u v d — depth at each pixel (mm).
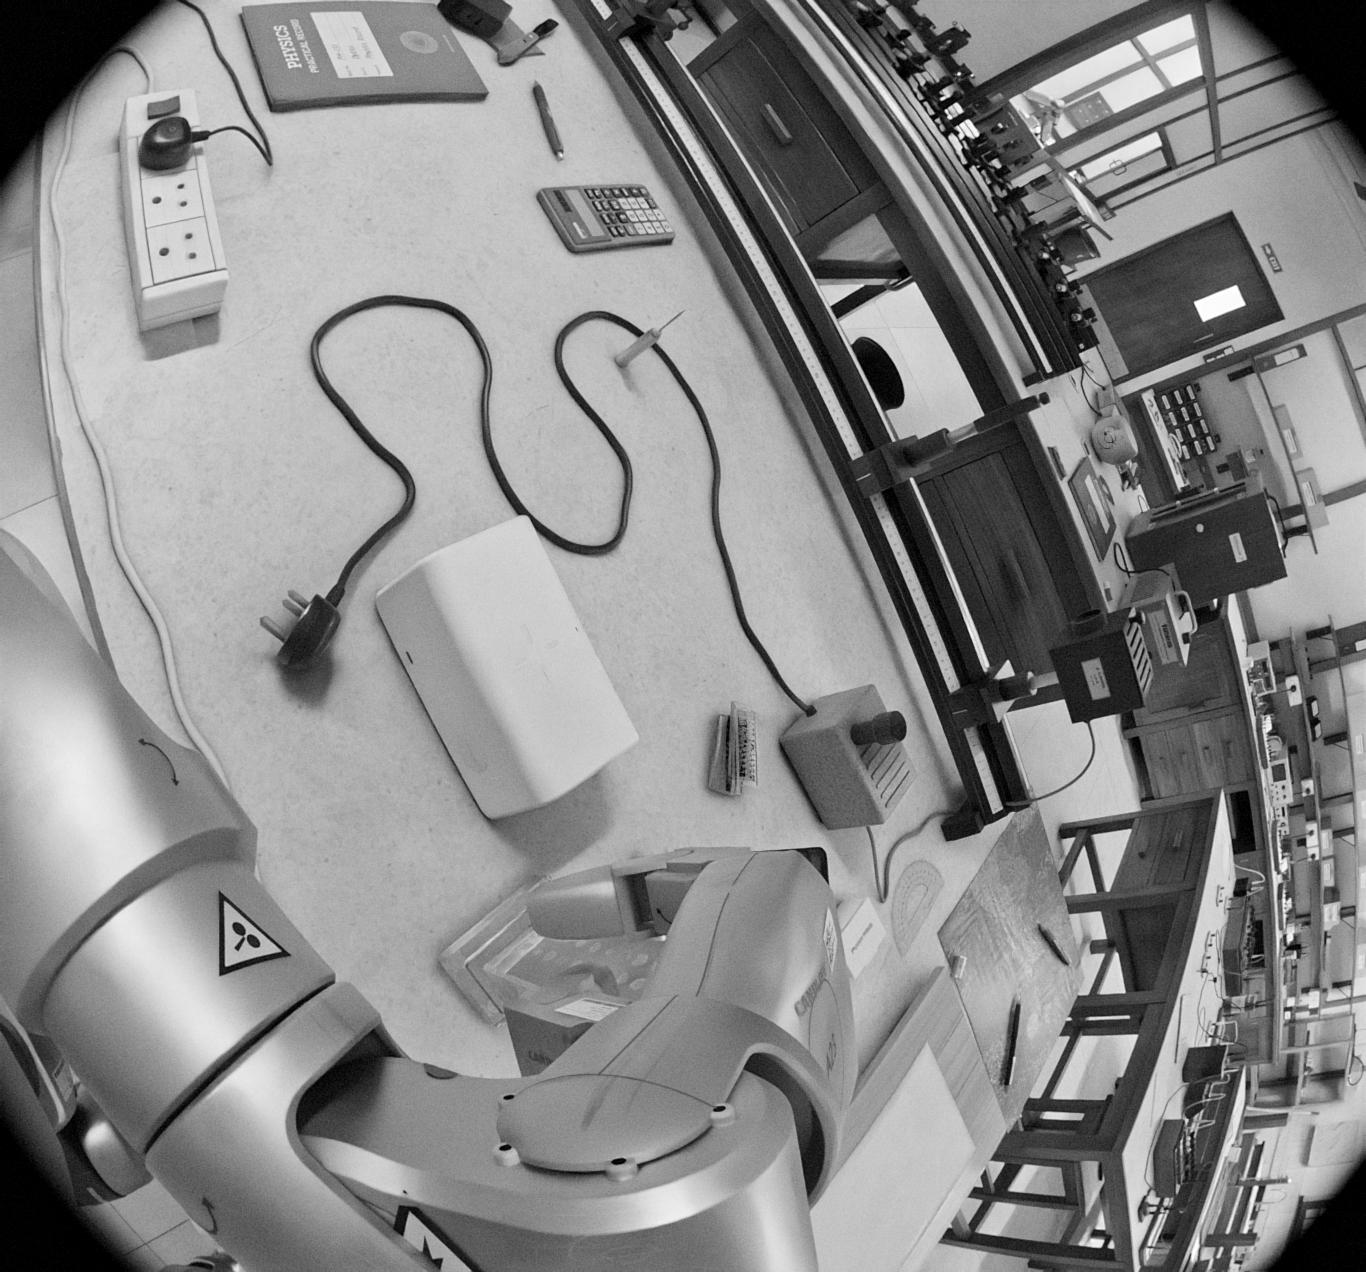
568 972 225
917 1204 617
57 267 309
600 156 694
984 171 1569
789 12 1290
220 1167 72
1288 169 4014
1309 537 3292
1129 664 621
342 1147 84
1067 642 666
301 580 418
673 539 633
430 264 525
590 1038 124
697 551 648
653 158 755
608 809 531
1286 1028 4113
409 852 427
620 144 722
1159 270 5592
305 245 451
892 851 731
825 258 1744
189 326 383
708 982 150
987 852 867
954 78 1479
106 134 328
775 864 195
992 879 862
